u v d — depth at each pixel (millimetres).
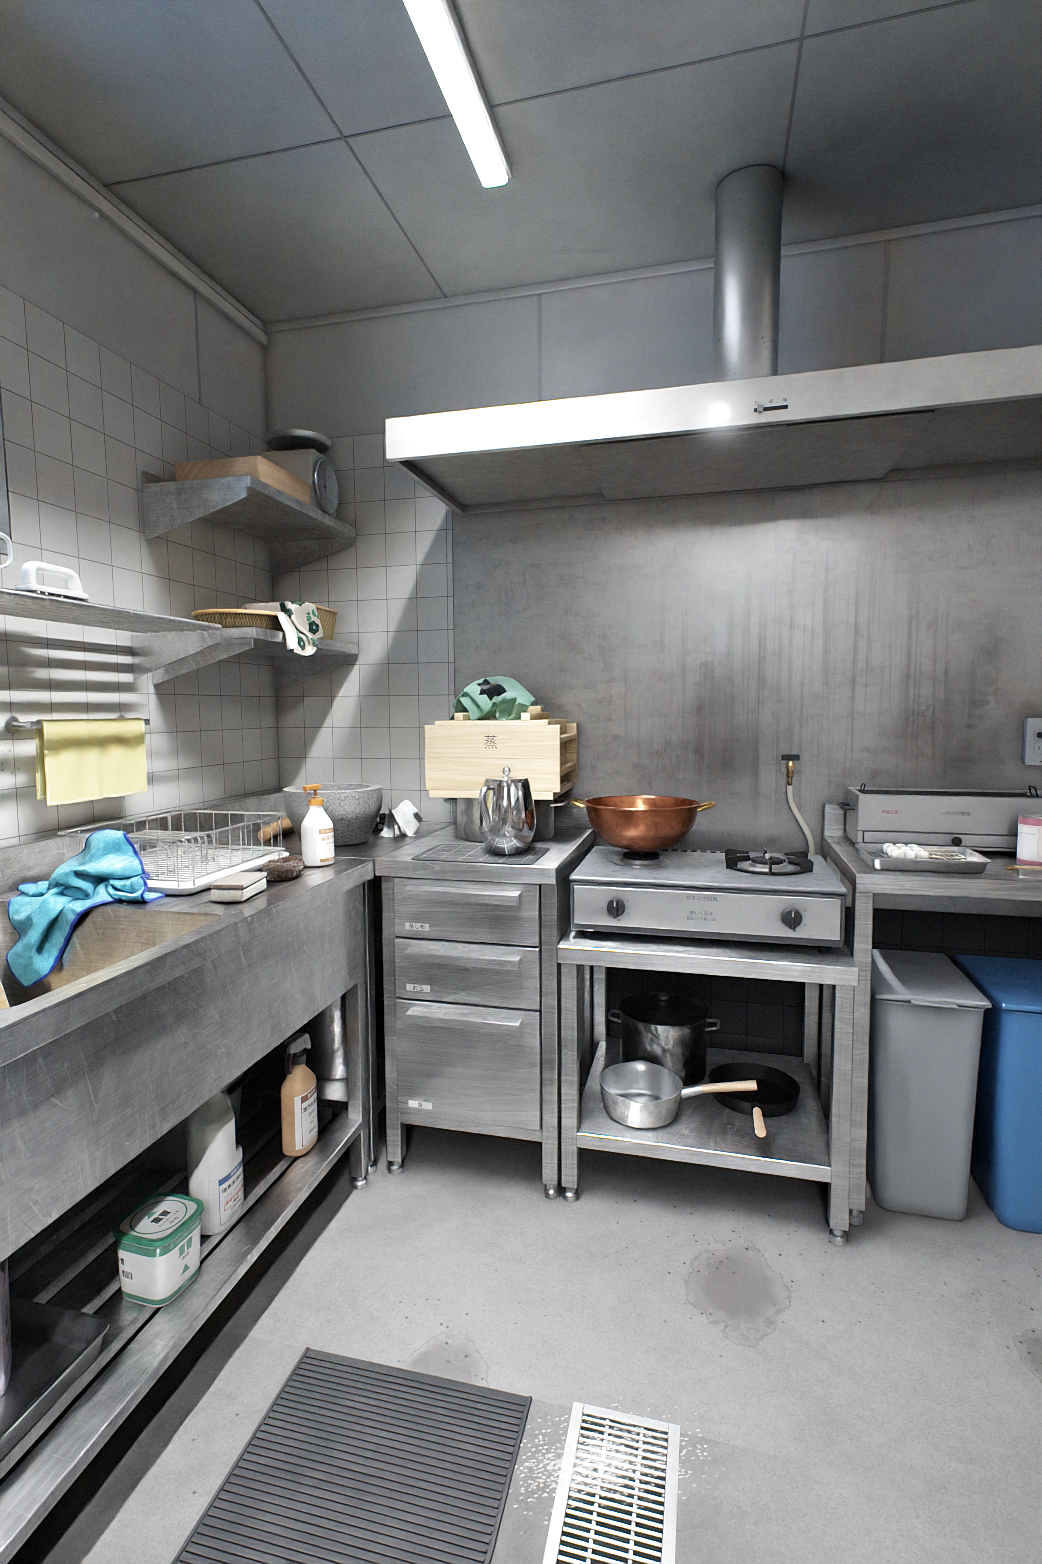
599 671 2285
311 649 2138
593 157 1726
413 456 1807
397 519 2399
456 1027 1808
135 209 1897
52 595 1529
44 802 1674
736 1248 1674
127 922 1415
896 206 1910
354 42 1432
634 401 1672
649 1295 1543
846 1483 1178
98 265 1812
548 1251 1667
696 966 1681
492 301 2273
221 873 1688
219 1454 1229
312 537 2426
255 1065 2171
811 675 2140
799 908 1666
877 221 1966
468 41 1431
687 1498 1155
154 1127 1157
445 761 2037
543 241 2028
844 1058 1645
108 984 1041
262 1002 1429
